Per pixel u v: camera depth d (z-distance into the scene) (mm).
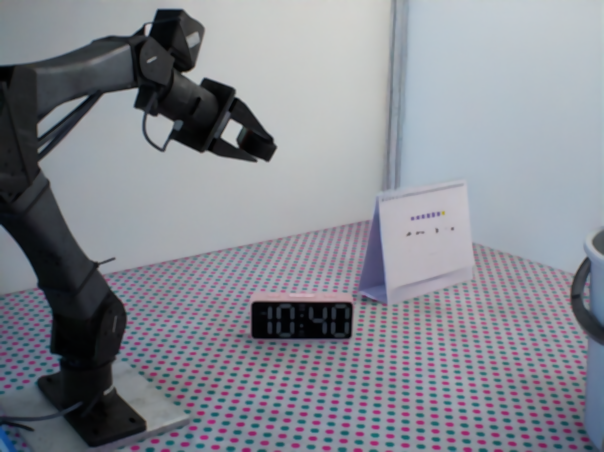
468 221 1445
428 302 1340
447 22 1649
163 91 972
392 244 1322
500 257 1593
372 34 1723
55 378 988
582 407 983
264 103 1582
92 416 886
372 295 1363
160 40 977
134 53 886
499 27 1541
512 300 1355
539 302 1347
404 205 1338
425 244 1372
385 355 1131
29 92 730
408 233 1346
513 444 897
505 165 1588
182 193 1509
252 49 1533
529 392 1024
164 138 1456
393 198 1324
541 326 1243
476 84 1614
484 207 1652
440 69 1688
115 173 1408
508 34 1527
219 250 1598
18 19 1230
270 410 969
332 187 1755
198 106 1008
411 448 888
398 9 1718
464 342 1180
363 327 1230
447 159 1715
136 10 1358
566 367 1098
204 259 1543
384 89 1786
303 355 1126
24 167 737
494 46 1560
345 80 1705
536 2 1460
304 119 1658
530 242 1568
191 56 992
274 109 1602
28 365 1067
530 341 1186
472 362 1112
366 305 1322
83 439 864
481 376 1069
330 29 1645
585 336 1205
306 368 1086
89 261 861
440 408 981
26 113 730
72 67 794
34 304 1288
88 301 866
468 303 1339
